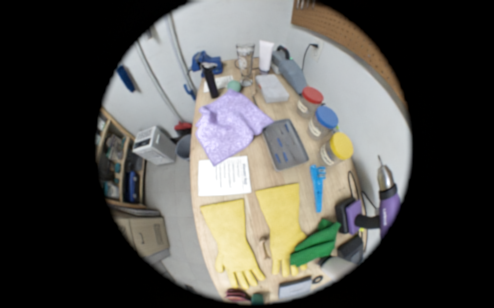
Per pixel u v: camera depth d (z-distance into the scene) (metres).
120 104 0.525
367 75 0.186
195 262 0.706
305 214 0.263
